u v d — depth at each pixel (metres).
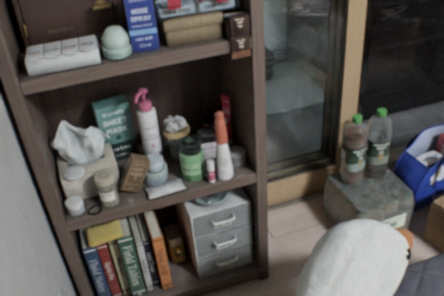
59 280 1.173
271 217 1.829
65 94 1.331
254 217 1.466
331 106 1.773
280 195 1.855
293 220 1.809
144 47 1.065
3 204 0.802
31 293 0.837
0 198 0.792
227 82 1.392
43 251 1.061
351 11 1.516
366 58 2.143
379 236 1.055
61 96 1.330
